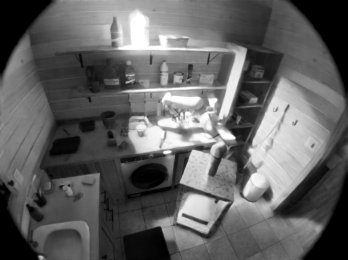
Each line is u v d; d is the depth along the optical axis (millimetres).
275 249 1629
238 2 1481
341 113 1115
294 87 1565
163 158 1753
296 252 1566
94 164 1465
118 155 1451
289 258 1521
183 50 1423
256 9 1566
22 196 957
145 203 2042
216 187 1280
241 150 2488
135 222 1837
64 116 1732
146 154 1531
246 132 2329
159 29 1476
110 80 1489
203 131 1843
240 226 1862
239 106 1886
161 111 2052
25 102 1147
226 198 1204
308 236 1711
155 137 1695
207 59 1807
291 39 1475
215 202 1941
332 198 2157
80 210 1076
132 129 1769
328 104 1243
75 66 1458
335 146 1318
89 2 1168
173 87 1684
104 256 983
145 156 1646
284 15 1464
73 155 1405
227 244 1690
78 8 1169
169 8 1379
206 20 1532
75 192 1185
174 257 1566
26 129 1138
